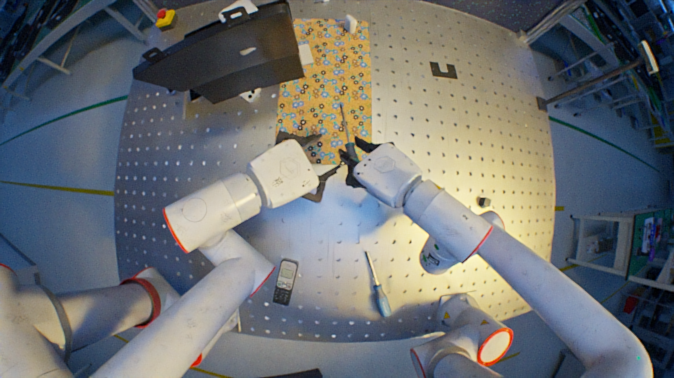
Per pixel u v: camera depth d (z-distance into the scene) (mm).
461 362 293
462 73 604
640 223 624
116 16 997
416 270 581
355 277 590
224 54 339
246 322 575
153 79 317
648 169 1451
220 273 311
